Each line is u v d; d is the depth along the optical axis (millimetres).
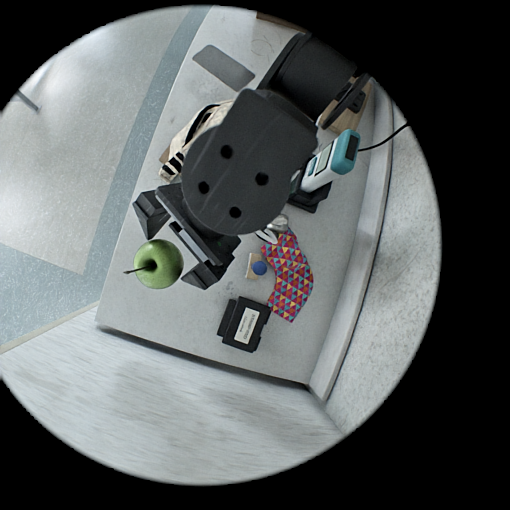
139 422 244
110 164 1365
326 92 130
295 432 293
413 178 326
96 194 1358
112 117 1376
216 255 205
